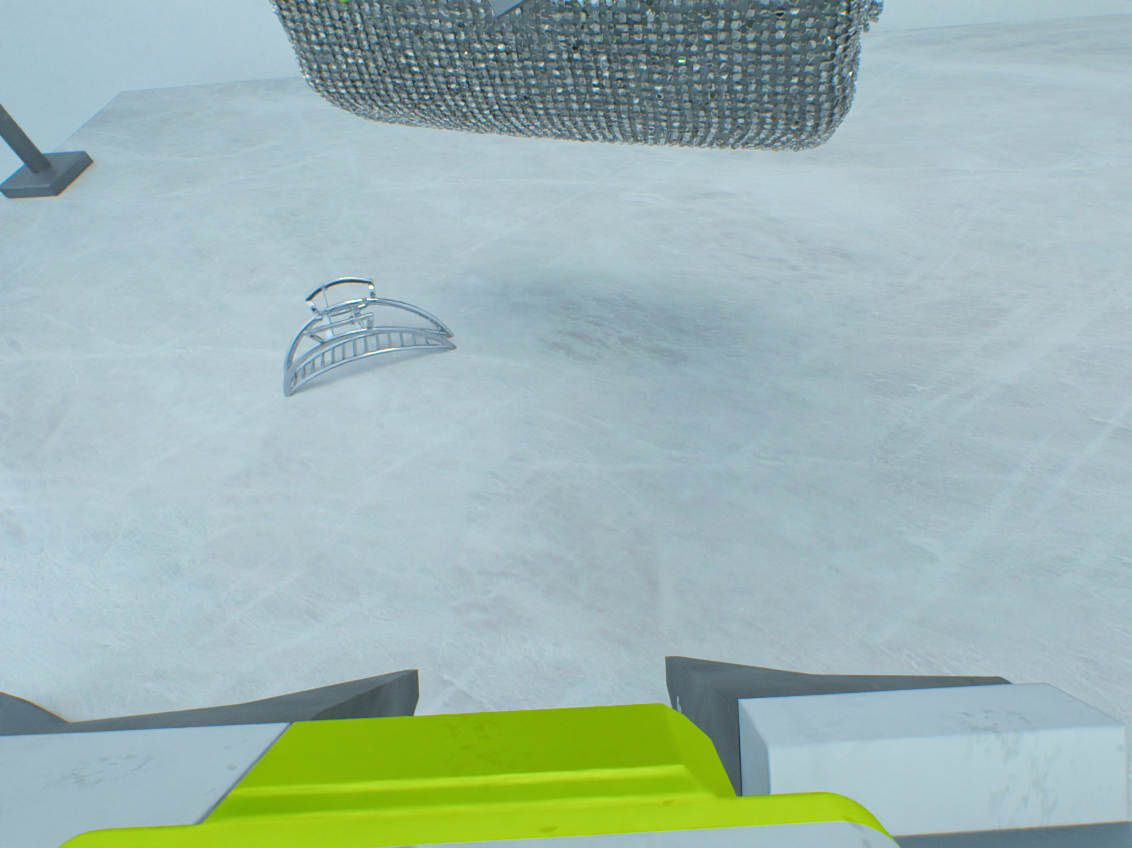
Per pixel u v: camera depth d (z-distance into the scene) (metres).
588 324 0.391
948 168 0.438
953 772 0.064
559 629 0.278
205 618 0.304
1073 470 0.291
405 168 0.534
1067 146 0.436
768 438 0.323
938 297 0.367
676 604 0.278
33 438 0.395
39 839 0.054
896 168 0.446
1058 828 0.064
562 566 0.296
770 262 0.403
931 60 0.529
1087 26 0.530
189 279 0.478
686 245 0.425
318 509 0.334
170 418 0.390
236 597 0.308
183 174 0.581
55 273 0.508
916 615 0.261
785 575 0.279
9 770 0.066
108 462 0.374
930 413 0.320
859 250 0.399
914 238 0.399
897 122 0.480
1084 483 0.286
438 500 0.327
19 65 0.782
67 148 0.651
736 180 0.462
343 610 0.297
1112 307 0.345
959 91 0.495
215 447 0.370
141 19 0.713
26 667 0.300
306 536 0.324
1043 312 0.350
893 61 0.536
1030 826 0.065
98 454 0.379
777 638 0.263
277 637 0.293
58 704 0.287
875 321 0.362
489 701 0.263
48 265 0.517
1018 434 0.306
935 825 0.065
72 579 0.327
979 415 0.315
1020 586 0.263
